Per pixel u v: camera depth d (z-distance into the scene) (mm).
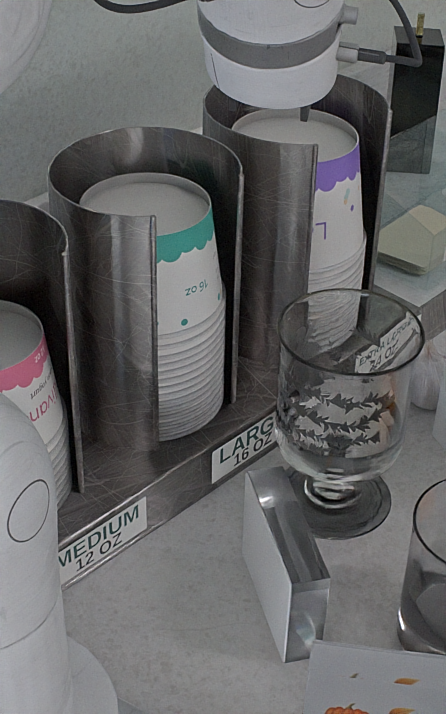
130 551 781
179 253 786
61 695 532
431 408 895
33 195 997
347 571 770
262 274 899
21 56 357
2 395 460
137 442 854
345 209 897
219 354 861
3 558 446
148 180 850
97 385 833
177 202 828
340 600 749
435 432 878
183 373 839
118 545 770
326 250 903
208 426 882
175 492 795
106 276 771
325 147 903
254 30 559
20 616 474
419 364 890
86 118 1001
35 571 469
